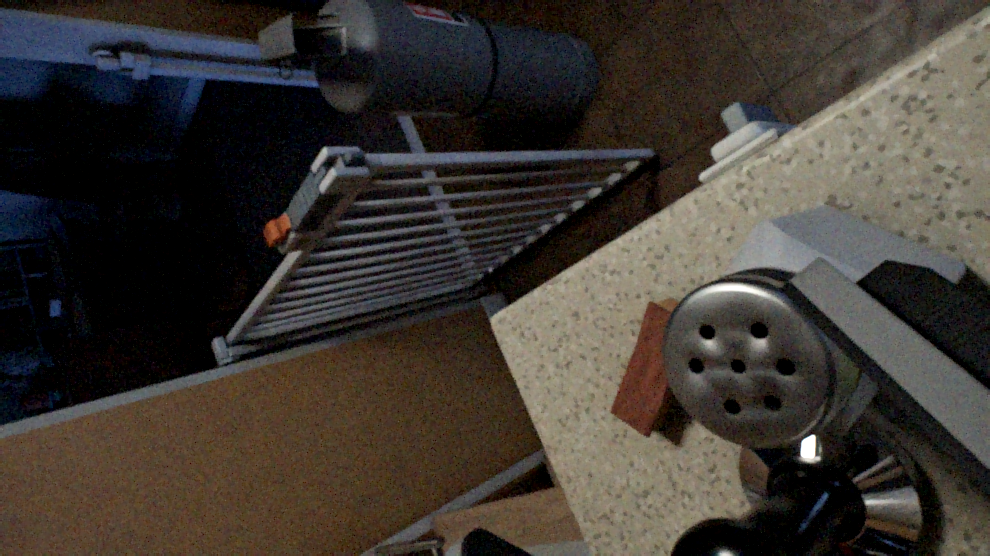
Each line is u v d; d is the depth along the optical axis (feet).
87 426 3.052
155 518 3.055
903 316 0.215
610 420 0.901
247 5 5.034
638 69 4.003
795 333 0.382
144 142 10.626
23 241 11.920
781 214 0.672
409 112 3.384
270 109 8.186
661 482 0.850
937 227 0.569
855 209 0.617
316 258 3.073
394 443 4.068
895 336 0.199
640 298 0.826
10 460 2.809
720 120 3.655
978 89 0.532
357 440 3.914
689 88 3.765
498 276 5.347
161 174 11.426
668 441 0.830
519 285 5.169
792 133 0.654
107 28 4.127
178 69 4.553
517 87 3.715
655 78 3.923
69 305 8.517
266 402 3.662
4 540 2.674
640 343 0.774
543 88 3.891
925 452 0.604
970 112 0.538
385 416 4.117
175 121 10.398
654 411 0.776
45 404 8.048
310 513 3.530
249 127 8.797
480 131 5.217
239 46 4.810
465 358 4.783
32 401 7.928
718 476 0.782
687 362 0.443
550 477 4.773
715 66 3.625
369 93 3.029
